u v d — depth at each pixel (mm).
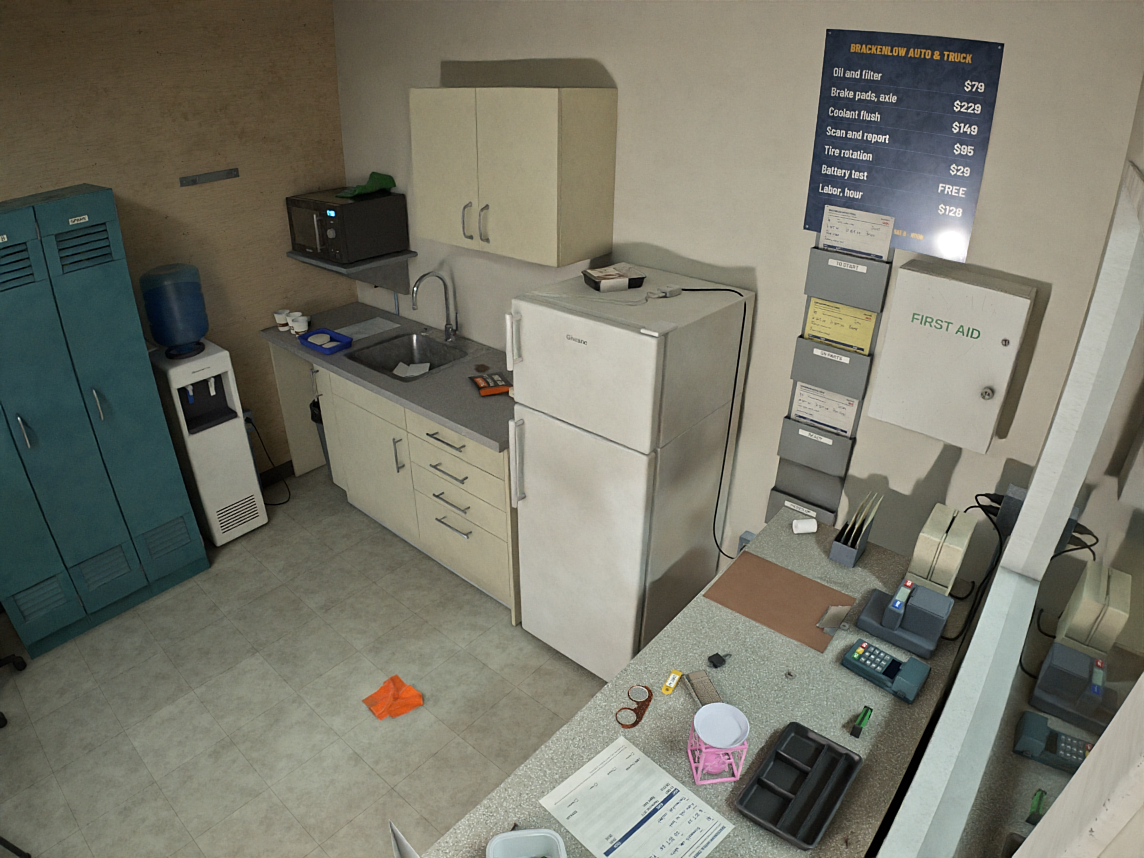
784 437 2333
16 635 2580
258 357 3452
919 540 1547
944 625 1499
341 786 2132
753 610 1606
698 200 2253
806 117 1914
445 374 2908
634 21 2141
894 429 2096
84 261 2244
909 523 2171
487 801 1156
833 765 1217
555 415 2177
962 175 1693
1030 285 1682
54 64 2225
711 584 1694
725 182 2165
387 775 2184
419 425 2759
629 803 1157
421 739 2325
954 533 1535
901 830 959
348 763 2216
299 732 2315
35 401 2235
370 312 3633
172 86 2642
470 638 2778
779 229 2107
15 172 2259
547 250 2344
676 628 1557
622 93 2279
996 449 1899
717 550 2714
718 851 1073
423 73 2855
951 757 1074
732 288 2249
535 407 2225
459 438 2606
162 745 2199
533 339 2116
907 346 1831
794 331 2205
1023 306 1588
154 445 2683
